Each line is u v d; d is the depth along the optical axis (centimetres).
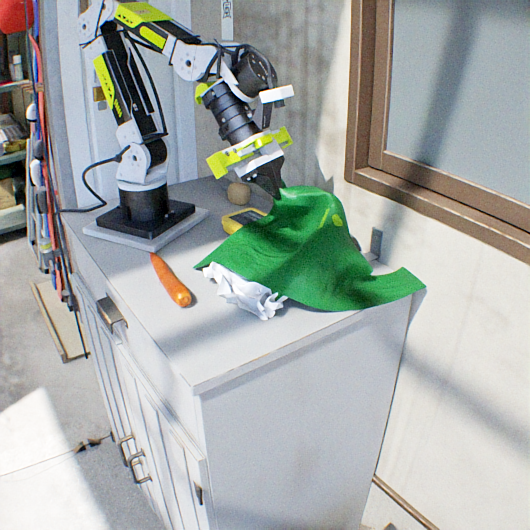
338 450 84.8
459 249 68.2
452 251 69.5
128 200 87.8
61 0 92.6
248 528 79.0
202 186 113.1
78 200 116.0
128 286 74.9
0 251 265.5
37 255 261.0
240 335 64.4
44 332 199.4
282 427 71.0
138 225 87.9
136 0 76.6
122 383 92.2
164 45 71.6
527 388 63.0
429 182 73.0
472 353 70.9
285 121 94.1
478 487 75.4
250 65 66.6
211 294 73.1
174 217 90.8
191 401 61.4
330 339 68.8
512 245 59.8
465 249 67.3
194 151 129.8
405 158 75.9
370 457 94.7
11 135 294.0
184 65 71.0
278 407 68.3
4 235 284.5
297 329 65.6
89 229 90.2
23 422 153.0
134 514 125.0
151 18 72.2
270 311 67.6
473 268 66.9
